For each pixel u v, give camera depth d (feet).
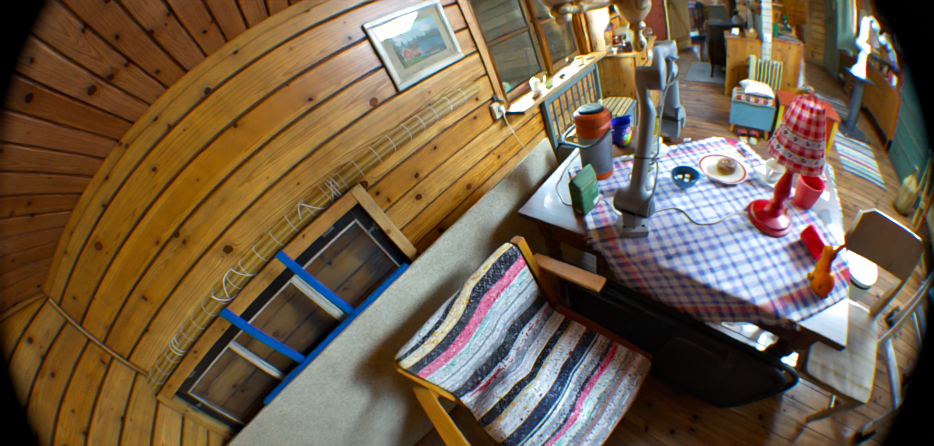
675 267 1.785
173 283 2.037
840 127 2.536
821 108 0.656
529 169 3.650
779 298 1.106
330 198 2.934
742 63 5.019
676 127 2.156
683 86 7.997
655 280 2.038
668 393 2.616
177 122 1.699
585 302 3.108
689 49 10.858
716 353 1.530
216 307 2.296
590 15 5.074
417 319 3.087
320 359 2.459
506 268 2.467
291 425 2.325
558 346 2.562
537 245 4.096
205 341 2.102
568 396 2.092
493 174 5.029
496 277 2.414
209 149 2.026
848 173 2.052
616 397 1.938
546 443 1.830
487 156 4.744
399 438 3.330
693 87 7.646
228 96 1.974
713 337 1.584
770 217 1.437
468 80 3.898
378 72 2.987
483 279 2.382
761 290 1.243
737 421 1.771
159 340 1.938
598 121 2.400
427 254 2.986
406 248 3.415
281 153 2.597
